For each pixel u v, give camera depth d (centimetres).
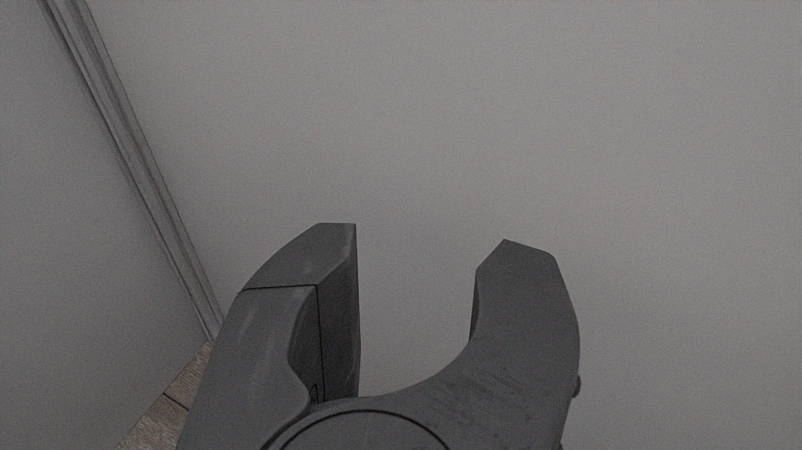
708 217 25.7
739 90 21.4
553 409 12.6
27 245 45.3
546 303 15.7
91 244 50.8
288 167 40.4
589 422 43.0
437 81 28.4
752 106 21.5
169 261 60.1
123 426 65.2
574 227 30.3
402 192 35.8
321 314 16.6
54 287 49.2
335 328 17.8
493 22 24.6
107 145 48.1
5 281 44.9
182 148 46.4
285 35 31.6
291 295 15.5
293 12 30.1
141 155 49.3
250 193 45.7
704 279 28.2
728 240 26.0
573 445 46.8
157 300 61.5
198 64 37.6
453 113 29.2
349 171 37.1
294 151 38.7
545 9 23.1
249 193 45.8
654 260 29.1
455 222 35.1
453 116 29.4
